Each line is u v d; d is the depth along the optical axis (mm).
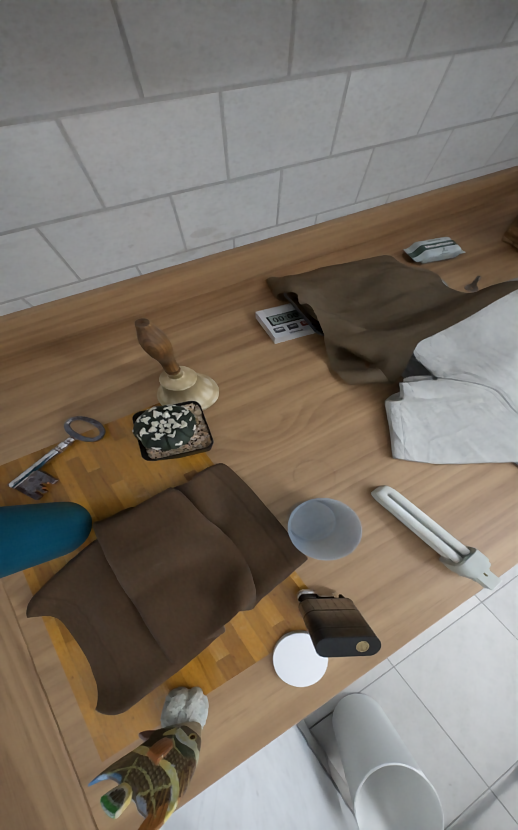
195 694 230
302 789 623
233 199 331
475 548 265
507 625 987
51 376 364
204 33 206
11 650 246
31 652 245
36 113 205
